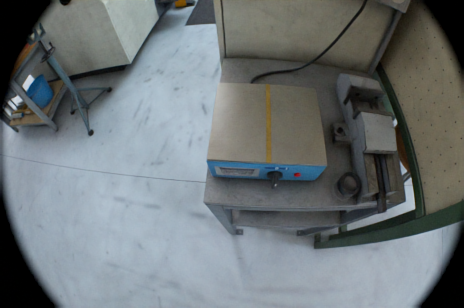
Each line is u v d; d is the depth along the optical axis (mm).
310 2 393
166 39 1998
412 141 415
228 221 624
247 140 355
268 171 366
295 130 361
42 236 1093
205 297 1001
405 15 351
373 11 365
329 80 527
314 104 386
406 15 346
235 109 383
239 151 347
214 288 1027
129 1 1372
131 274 1045
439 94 296
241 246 1137
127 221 1198
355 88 399
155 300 978
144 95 1643
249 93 399
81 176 1335
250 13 445
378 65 549
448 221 241
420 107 375
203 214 1223
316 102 388
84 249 1092
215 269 1079
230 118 375
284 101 389
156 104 1592
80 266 1031
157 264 1085
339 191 373
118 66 1755
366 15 383
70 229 1148
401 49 417
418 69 360
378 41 445
